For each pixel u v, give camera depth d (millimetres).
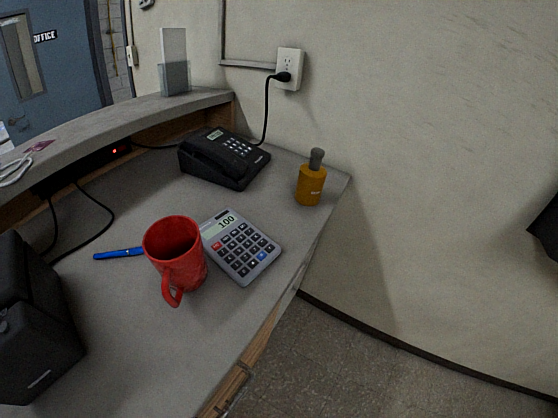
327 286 964
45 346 113
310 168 420
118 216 376
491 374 599
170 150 611
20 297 115
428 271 594
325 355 915
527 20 141
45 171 256
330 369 856
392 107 427
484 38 222
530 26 143
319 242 826
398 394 719
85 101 1275
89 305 227
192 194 455
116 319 225
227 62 586
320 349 941
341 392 761
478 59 254
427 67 332
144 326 228
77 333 190
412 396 697
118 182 464
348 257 779
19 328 91
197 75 697
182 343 222
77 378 145
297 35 446
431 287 616
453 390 666
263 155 577
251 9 455
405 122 427
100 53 1204
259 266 318
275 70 537
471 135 343
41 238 289
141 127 423
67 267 262
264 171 555
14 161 231
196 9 528
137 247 312
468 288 520
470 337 598
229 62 582
